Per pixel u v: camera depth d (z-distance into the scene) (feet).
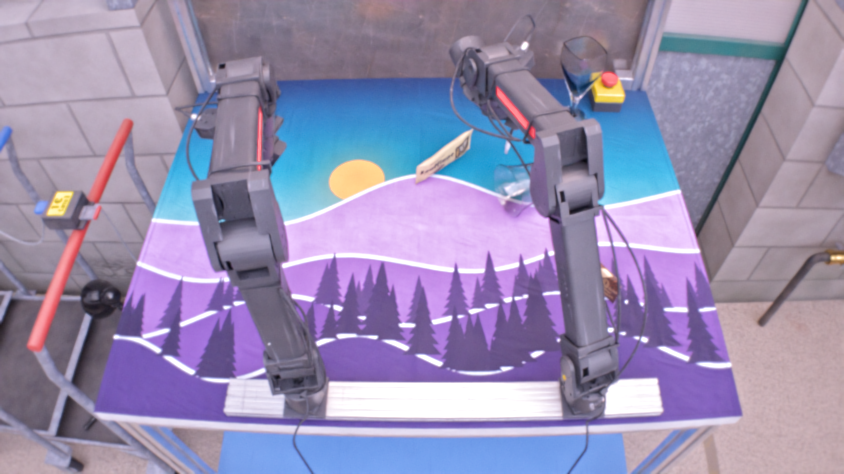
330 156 4.346
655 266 3.701
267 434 5.282
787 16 4.594
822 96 4.294
